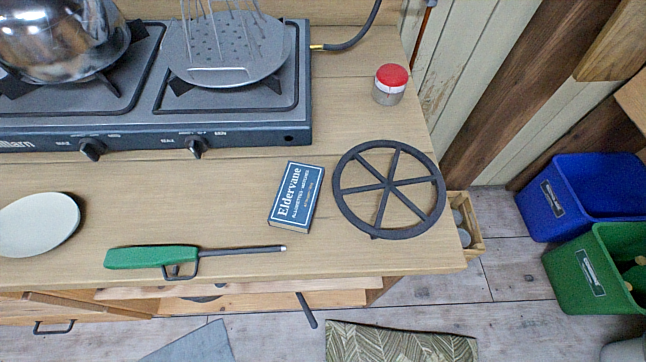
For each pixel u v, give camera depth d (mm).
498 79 868
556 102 999
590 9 615
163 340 1125
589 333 1161
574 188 1448
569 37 671
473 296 1228
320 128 532
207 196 455
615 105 972
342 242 419
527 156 1289
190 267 397
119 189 459
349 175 479
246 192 460
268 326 1156
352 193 442
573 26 647
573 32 660
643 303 1179
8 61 400
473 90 934
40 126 445
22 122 446
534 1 694
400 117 550
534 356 1116
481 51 808
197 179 471
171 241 416
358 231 428
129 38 489
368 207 449
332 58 640
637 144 1181
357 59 639
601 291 1016
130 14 659
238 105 472
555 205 1206
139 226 427
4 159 485
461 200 1297
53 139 449
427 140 521
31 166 479
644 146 1196
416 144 516
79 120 450
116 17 460
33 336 1125
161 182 467
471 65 848
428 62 833
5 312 737
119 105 468
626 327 1174
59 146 465
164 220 432
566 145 1165
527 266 1298
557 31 659
